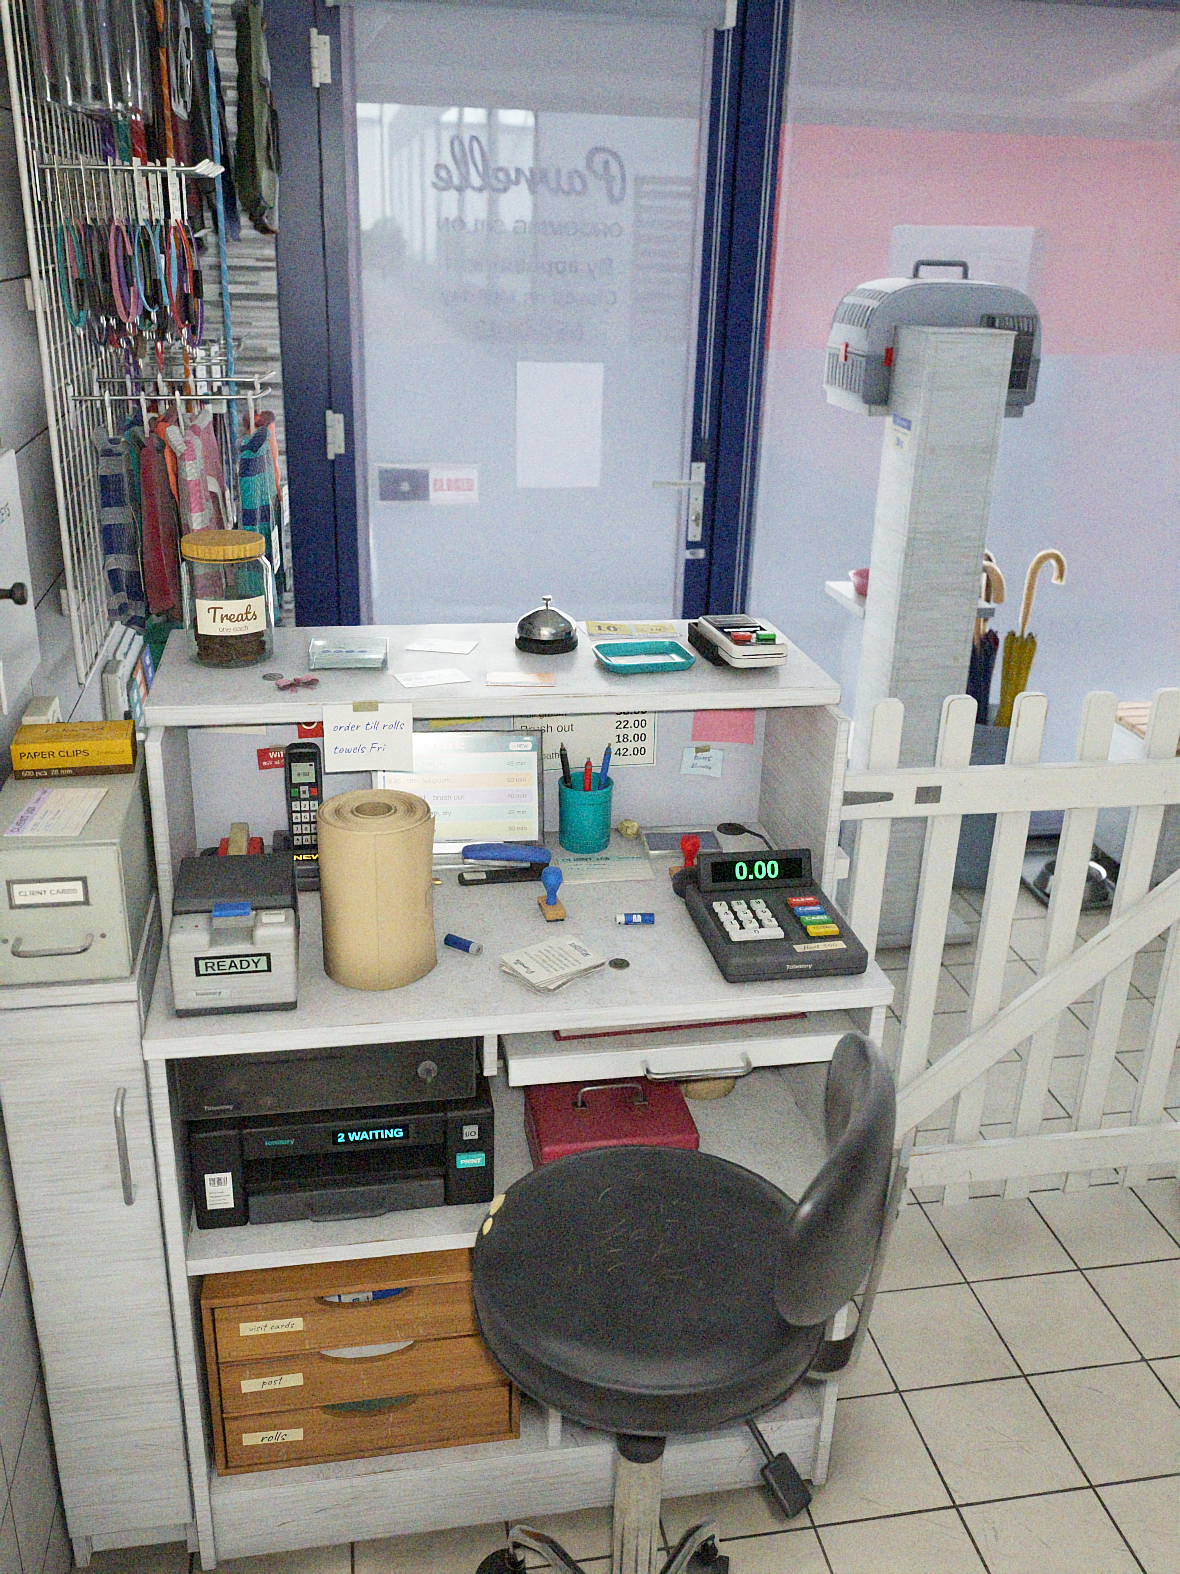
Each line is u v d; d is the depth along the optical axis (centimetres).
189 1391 167.0
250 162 237.1
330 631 191.7
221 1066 150.7
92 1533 173.9
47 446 192.8
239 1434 175.0
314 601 338.7
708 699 172.7
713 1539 174.7
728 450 343.3
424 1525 184.0
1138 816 216.8
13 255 176.3
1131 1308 227.4
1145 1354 218.1
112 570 189.4
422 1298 172.2
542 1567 180.2
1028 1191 242.2
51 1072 148.8
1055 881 219.6
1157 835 218.8
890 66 459.8
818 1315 117.3
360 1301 177.3
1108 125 504.9
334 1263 172.8
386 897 153.6
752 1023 167.1
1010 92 484.4
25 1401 157.7
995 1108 278.6
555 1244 135.3
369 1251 164.6
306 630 191.7
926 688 316.8
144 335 200.2
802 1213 112.4
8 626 137.2
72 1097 150.4
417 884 155.6
